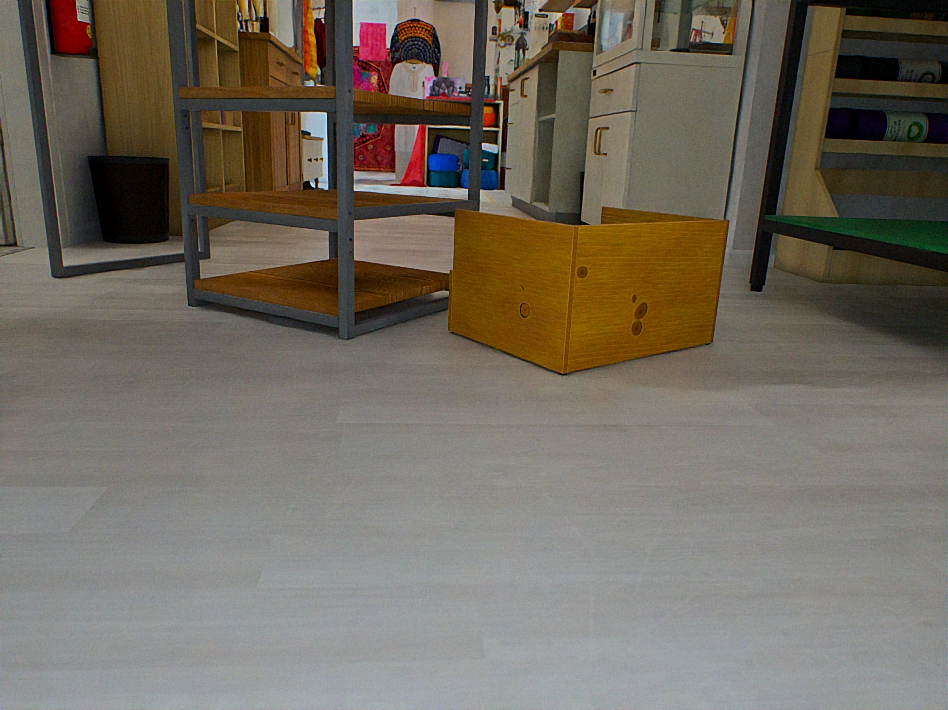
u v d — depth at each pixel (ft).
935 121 7.972
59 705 1.553
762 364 4.450
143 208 8.277
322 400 3.486
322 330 4.809
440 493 2.591
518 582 2.072
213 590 1.974
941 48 8.215
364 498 2.529
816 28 7.854
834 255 7.605
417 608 1.935
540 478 2.746
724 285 7.274
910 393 3.997
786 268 8.403
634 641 1.840
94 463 2.709
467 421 3.295
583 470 2.832
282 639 1.791
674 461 2.955
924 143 7.890
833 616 1.978
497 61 26.060
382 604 1.945
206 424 3.128
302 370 3.936
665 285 4.413
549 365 4.111
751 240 8.647
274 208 4.692
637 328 4.347
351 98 4.232
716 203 8.748
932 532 2.464
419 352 4.386
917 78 7.783
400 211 4.840
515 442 3.079
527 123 13.929
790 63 6.417
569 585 2.068
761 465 2.953
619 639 1.845
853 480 2.848
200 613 1.876
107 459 2.747
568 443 3.093
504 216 4.254
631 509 2.534
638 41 8.150
